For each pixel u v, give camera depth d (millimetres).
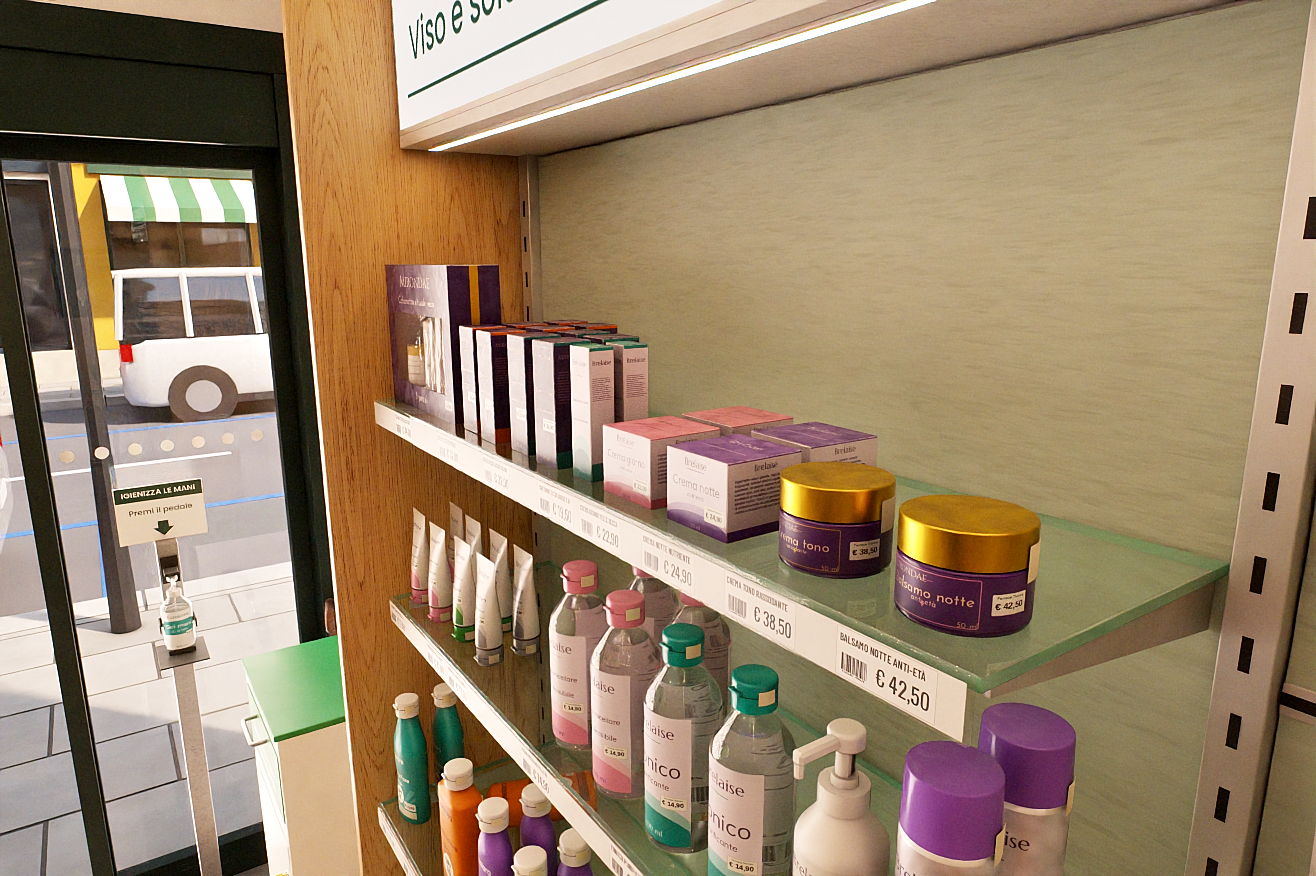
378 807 1244
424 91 1000
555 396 714
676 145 909
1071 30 538
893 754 753
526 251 1206
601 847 694
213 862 2332
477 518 1256
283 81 2147
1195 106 490
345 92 1052
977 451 642
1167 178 507
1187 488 519
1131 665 562
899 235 678
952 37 554
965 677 374
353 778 1218
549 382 718
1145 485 540
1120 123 526
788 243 784
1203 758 516
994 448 629
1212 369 500
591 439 678
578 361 678
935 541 403
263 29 2109
